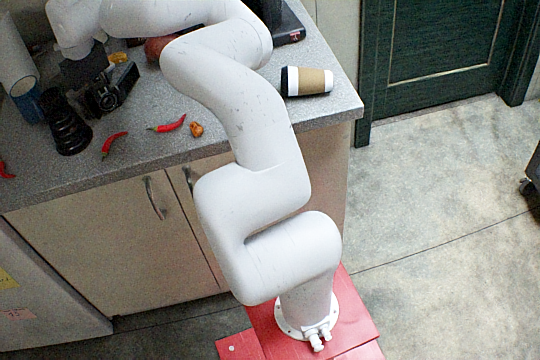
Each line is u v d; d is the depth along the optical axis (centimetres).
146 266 126.9
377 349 145.2
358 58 163.9
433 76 196.4
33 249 113.0
